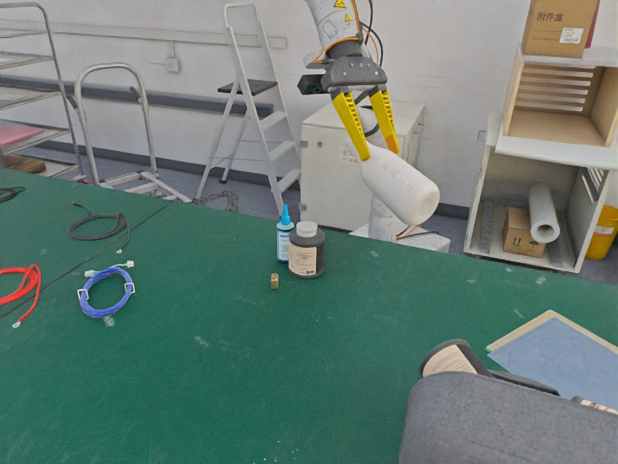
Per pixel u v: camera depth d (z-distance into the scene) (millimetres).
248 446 743
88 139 2729
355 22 836
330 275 1169
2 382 849
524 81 2660
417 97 2974
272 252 1260
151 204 1506
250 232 1355
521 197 2975
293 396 833
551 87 2690
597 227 2686
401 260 1236
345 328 995
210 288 1112
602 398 837
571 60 2049
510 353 933
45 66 3910
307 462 721
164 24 3360
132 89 2936
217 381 860
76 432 760
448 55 2803
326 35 832
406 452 478
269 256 1242
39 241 1290
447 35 2757
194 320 1009
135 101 3714
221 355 919
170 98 3587
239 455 729
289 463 719
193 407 808
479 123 2914
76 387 842
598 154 2069
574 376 882
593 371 894
